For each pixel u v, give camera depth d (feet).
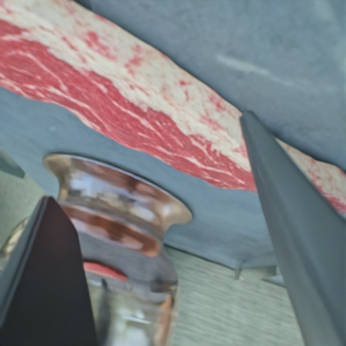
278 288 1.396
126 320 0.502
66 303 0.210
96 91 0.268
